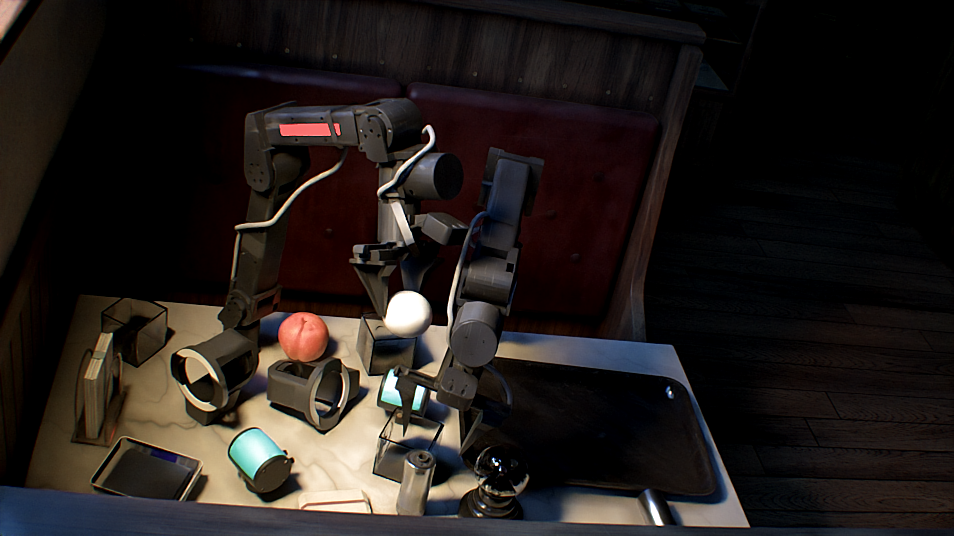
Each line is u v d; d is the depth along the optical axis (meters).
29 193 1.452
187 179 2.112
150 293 2.320
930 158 4.483
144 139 2.051
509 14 2.044
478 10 2.033
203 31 2.007
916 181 4.573
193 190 2.128
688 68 2.115
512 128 2.143
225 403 1.587
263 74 2.018
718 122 4.216
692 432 1.825
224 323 1.752
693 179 4.346
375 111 1.399
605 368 1.970
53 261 1.667
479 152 2.164
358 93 2.059
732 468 2.984
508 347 1.965
